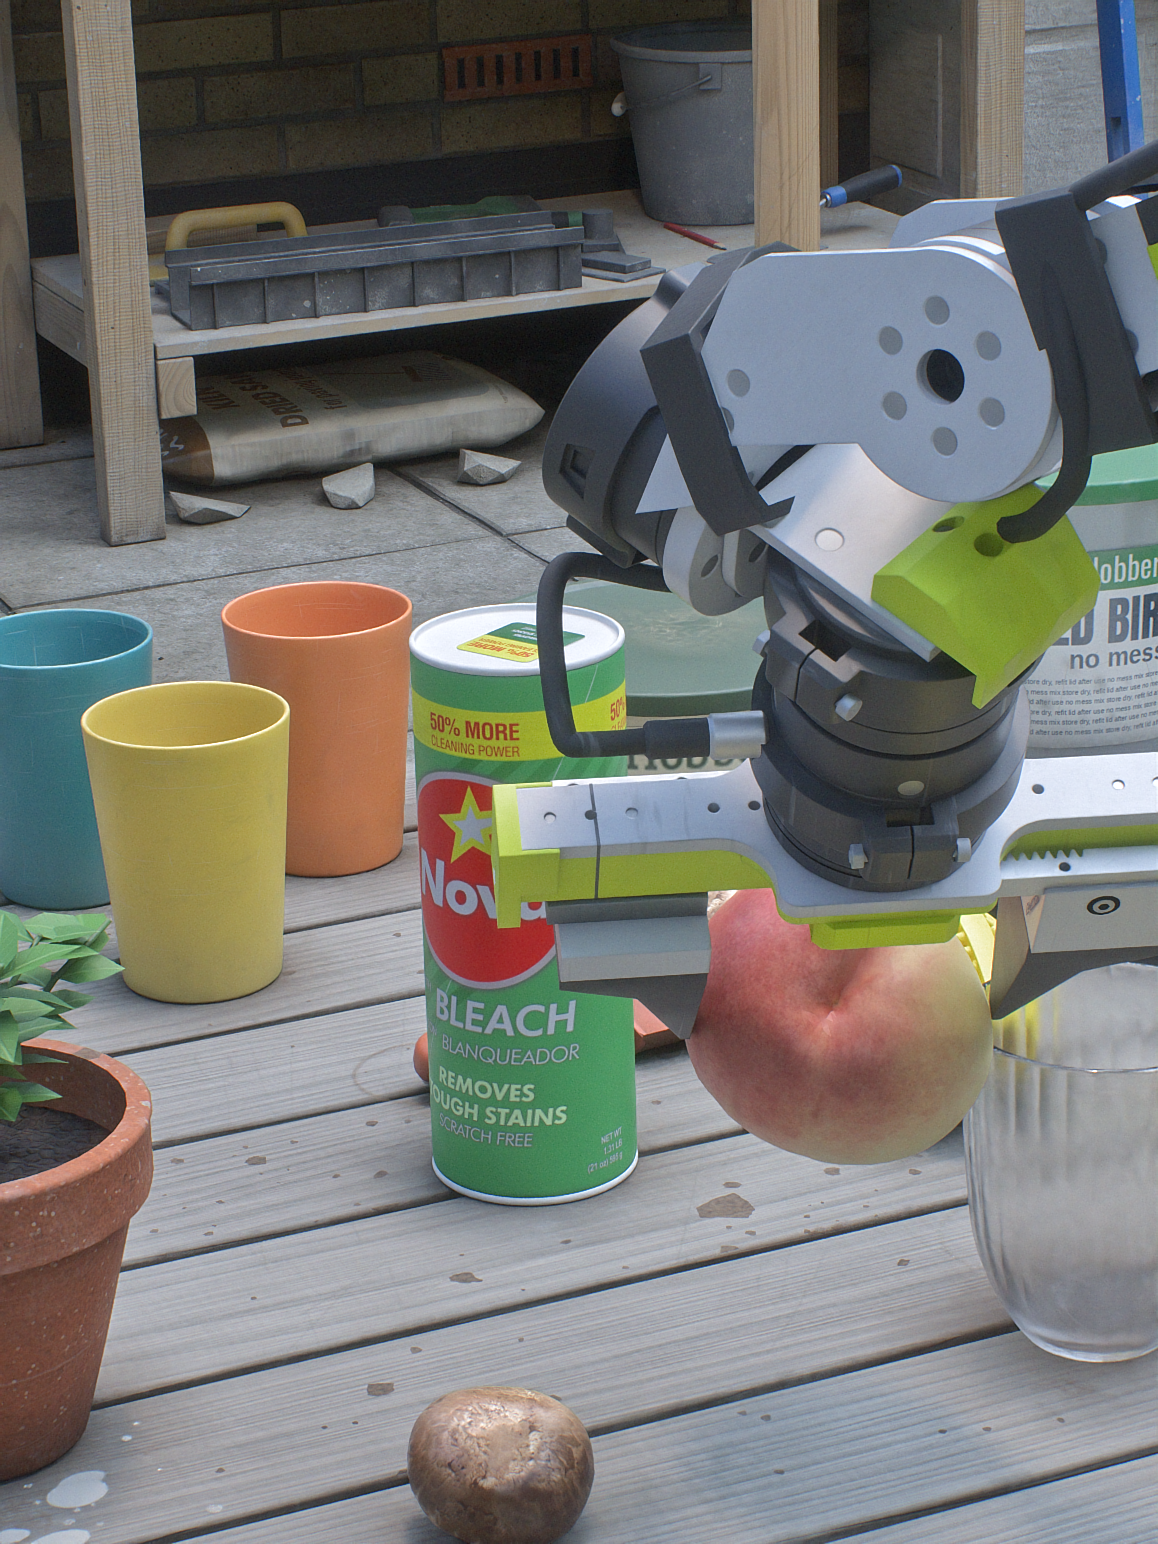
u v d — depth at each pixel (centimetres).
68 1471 104.2
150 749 130.7
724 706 142.7
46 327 486.1
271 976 136.1
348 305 456.2
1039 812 92.0
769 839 91.3
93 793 134.0
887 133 536.5
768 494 84.5
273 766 133.0
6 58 478.4
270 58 502.0
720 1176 120.4
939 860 87.4
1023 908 95.5
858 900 90.4
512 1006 116.5
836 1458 103.7
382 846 146.7
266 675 143.1
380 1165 121.9
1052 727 152.1
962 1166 120.6
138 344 443.0
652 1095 126.4
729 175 495.9
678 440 83.6
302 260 451.1
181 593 430.9
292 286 452.9
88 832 142.5
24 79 489.2
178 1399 107.8
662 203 501.3
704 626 150.7
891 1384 107.4
